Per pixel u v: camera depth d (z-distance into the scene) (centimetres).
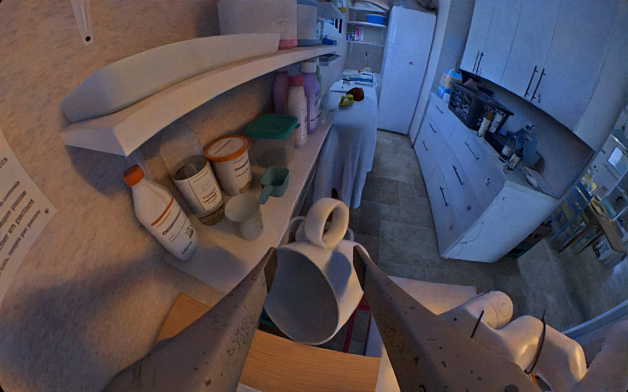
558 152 62.9
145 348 24.2
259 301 8.6
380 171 214.0
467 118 114.2
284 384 25.2
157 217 24.1
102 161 17.5
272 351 29.9
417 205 177.0
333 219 15.7
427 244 144.9
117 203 21.2
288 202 45.4
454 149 138.4
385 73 227.3
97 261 17.2
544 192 65.7
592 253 96.6
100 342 14.1
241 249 36.0
